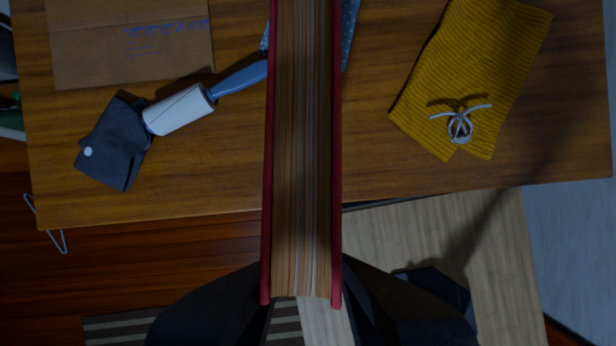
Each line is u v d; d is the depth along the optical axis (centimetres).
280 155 9.4
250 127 45.4
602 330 55.8
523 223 49.0
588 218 56.5
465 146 44.5
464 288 48.7
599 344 56.7
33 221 135.5
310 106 9.5
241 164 45.6
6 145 88.5
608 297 54.0
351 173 45.2
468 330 6.2
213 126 45.5
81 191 46.4
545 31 43.5
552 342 66.4
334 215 8.7
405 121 44.4
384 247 49.7
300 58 9.7
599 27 43.6
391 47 44.4
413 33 44.3
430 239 49.5
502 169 44.6
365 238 49.7
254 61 45.0
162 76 45.2
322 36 9.6
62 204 46.6
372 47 44.5
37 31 45.8
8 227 135.9
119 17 45.0
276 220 9.2
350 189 45.3
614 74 49.2
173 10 44.8
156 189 46.1
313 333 50.5
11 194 135.4
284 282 9.1
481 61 44.0
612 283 53.0
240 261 133.6
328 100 9.4
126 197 46.3
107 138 43.4
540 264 70.0
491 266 49.3
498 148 44.5
